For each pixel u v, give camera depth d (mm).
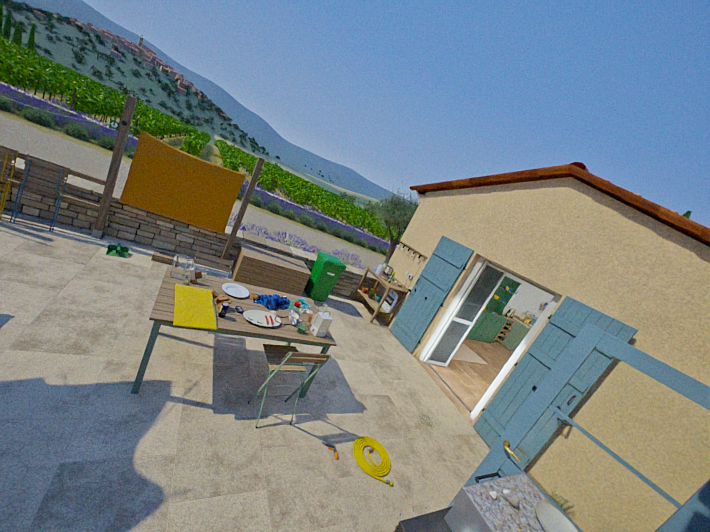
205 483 1894
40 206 3748
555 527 1512
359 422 3038
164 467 1872
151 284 3601
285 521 1902
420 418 3576
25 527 1388
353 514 2141
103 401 2075
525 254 3993
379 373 4104
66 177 3583
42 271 2969
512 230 4245
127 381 2295
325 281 5295
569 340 3257
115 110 18302
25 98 8203
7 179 3422
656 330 2766
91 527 1485
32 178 3436
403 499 2443
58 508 1494
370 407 3339
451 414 3974
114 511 1578
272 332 2510
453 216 5257
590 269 3330
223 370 2849
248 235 5187
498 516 1418
